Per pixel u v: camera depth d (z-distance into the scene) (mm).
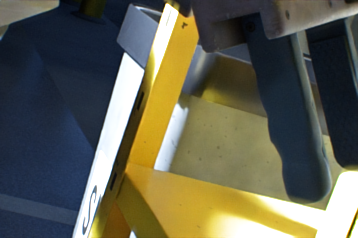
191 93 957
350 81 518
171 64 833
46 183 2446
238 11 430
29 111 3127
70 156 2769
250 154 1005
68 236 2128
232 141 995
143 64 1038
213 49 441
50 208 2270
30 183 2402
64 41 4779
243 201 848
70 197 2402
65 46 4640
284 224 819
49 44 4540
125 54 1165
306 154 459
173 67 834
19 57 3973
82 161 2760
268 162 1013
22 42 4347
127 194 795
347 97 521
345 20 519
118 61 4735
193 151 987
